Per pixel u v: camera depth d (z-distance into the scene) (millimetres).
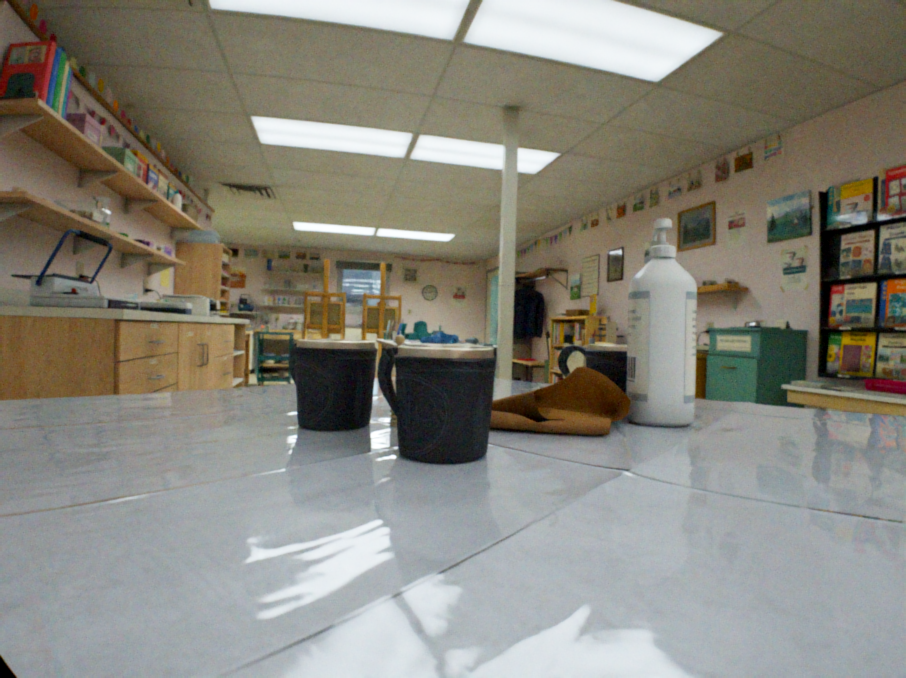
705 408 807
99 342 1614
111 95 2639
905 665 142
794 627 182
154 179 3162
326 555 247
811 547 259
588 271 5879
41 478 322
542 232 7109
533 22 2236
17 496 281
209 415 613
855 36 2050
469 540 271
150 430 507
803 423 665
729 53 2361
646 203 4804
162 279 3807
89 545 231
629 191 4932
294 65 2653
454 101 3095
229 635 172
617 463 446
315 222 6853
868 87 2496
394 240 8091
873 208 2581
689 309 627
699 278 4058
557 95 2965
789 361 2990
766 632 180
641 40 2328
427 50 2505
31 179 1946
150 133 3579
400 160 4236
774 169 3303
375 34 2359
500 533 280
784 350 2977
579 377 654
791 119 3039
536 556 254
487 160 4184
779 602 202
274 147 3950
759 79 2584
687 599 210
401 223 6772
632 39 2325
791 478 397
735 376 3083
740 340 3077
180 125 3451
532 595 215
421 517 306
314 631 178
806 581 220
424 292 9661
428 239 7931
